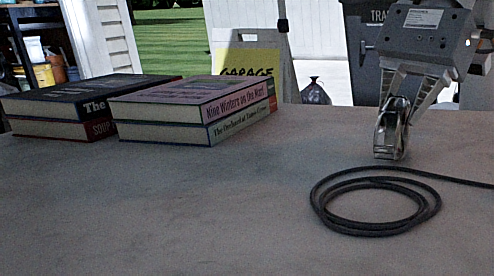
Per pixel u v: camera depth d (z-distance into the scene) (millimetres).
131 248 361
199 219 407
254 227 391
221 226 394
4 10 2977
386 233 371
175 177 503
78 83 734
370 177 485
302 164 537
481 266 331
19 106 642
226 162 547
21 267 337
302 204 433
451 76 530
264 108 746
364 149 586
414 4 568
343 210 420
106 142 629
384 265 333
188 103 584
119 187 478
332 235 376
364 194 453
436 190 460
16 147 613
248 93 694
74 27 3284
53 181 496
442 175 485
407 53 528
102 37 3376
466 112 761
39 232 388
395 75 546
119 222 403
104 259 346
